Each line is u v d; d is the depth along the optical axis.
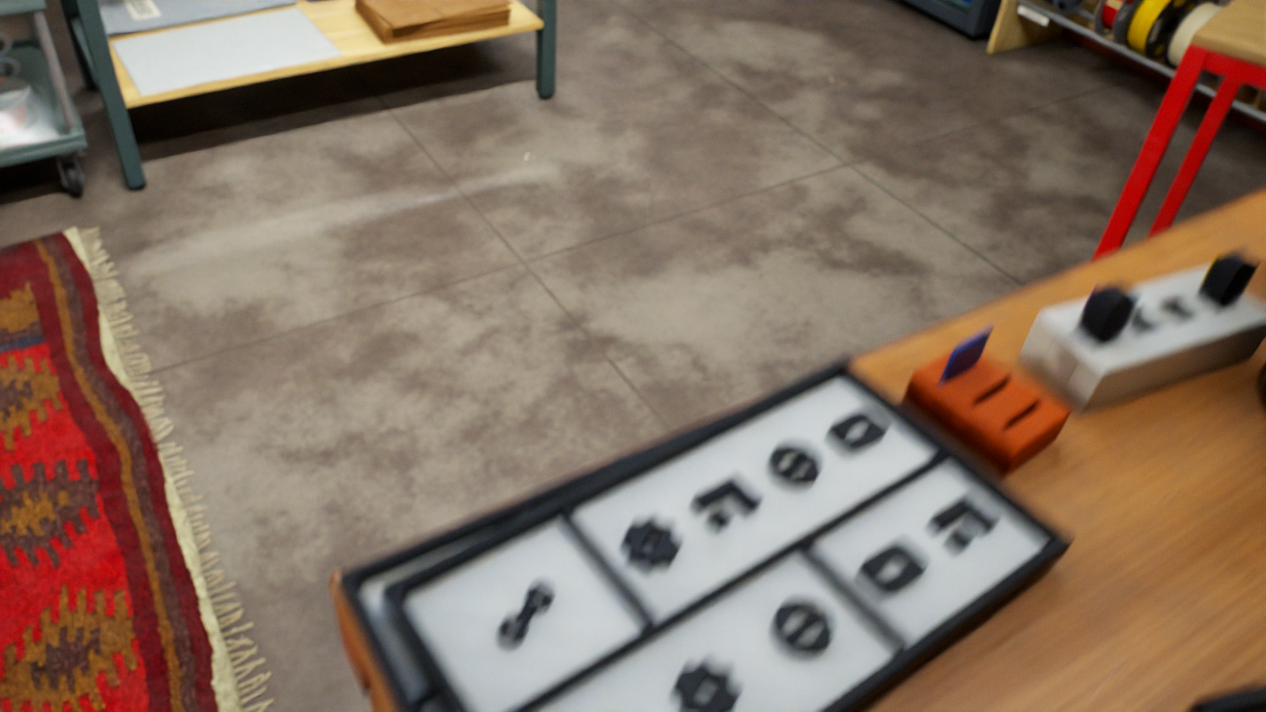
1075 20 3.116
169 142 2.392
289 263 2.052
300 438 1.682
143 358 1.811
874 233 2.257
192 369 1.796
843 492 0.378
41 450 1.619
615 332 1.940
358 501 1.585
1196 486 0.403
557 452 1.688
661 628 0.323
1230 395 0.447
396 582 0.328
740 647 0.324
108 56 2.020
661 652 0.321
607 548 0.351
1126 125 2.744
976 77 2.920
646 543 0.354
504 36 2.958
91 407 1.702
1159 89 2.940
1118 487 0.400
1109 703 0.326
